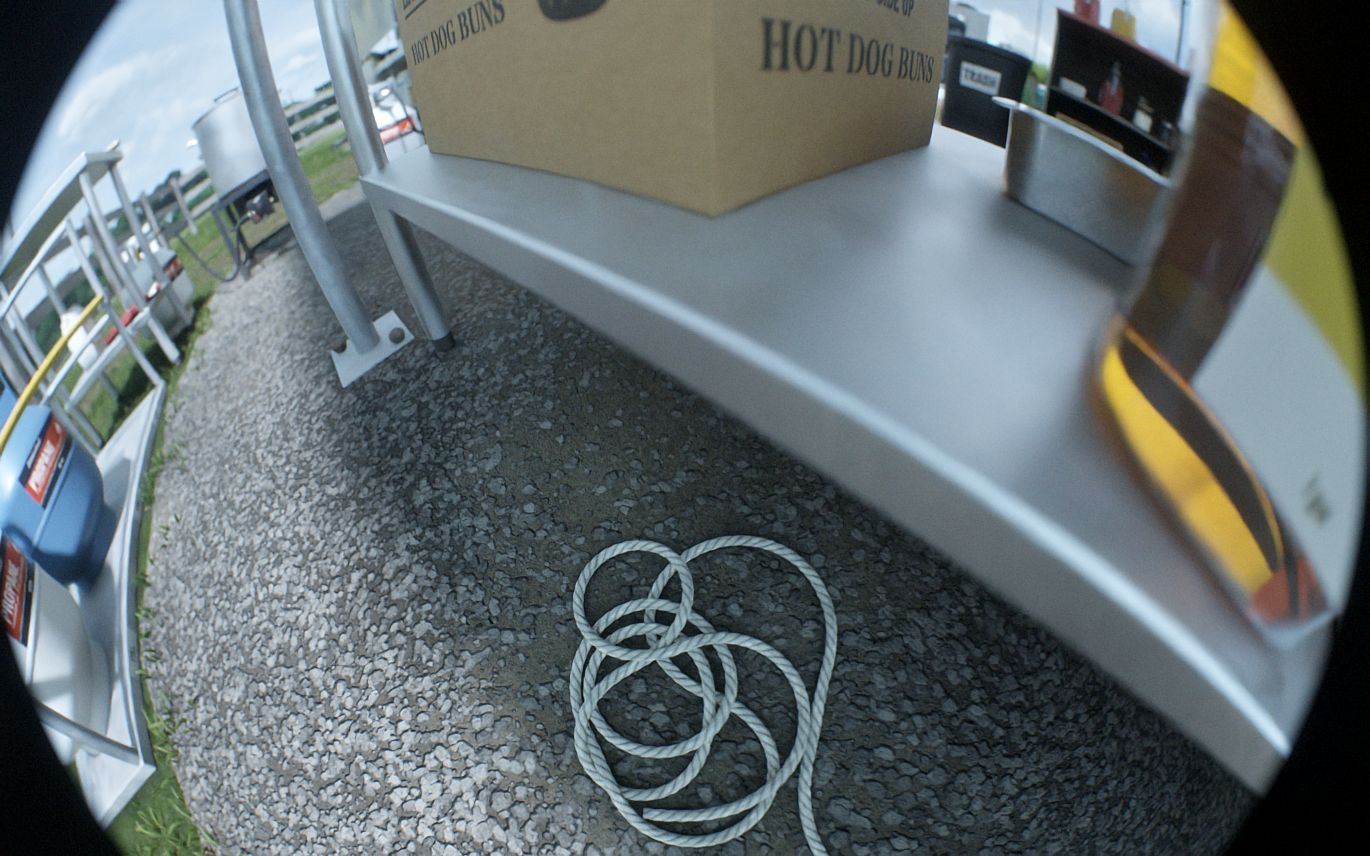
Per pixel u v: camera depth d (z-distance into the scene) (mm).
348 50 249
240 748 203
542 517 393
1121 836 108
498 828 213
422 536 381
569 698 286
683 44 116
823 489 397
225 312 869
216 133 651
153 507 392
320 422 496
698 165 150
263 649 283
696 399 481
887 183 201
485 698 283
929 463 86
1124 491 71
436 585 347
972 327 114
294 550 364
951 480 83
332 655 293
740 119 140
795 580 341
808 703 268
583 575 346
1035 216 192
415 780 230
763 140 155
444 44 216
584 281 147
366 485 423
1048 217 191
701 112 132
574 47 148
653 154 163
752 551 362
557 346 557
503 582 351
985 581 89
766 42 123
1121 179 133
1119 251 161
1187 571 52
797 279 131
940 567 333
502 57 185
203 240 2476
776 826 214
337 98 282
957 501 84
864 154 219
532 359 543
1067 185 166
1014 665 261
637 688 291
